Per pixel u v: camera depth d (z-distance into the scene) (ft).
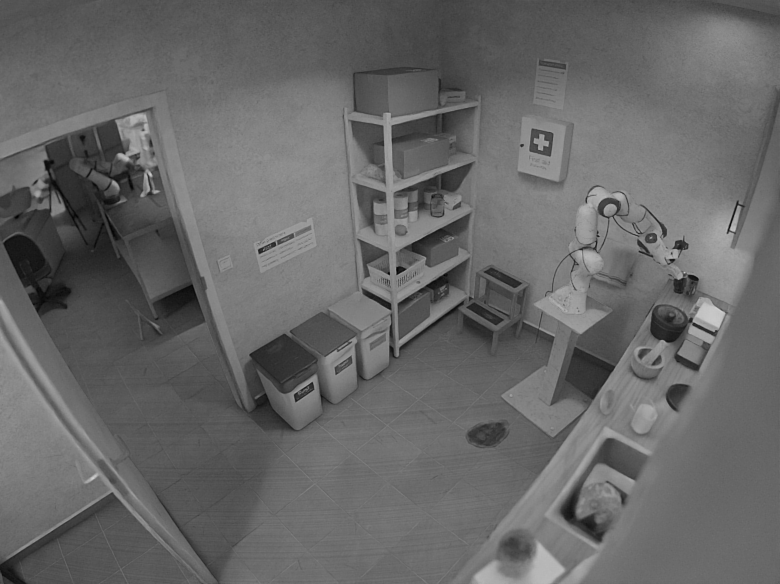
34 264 11.269
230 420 9.026
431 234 11.078
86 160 11.139
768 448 0.440
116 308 12.581
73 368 10.259
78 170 10.647
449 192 10.577
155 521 4.651
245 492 7.581
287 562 6.484
